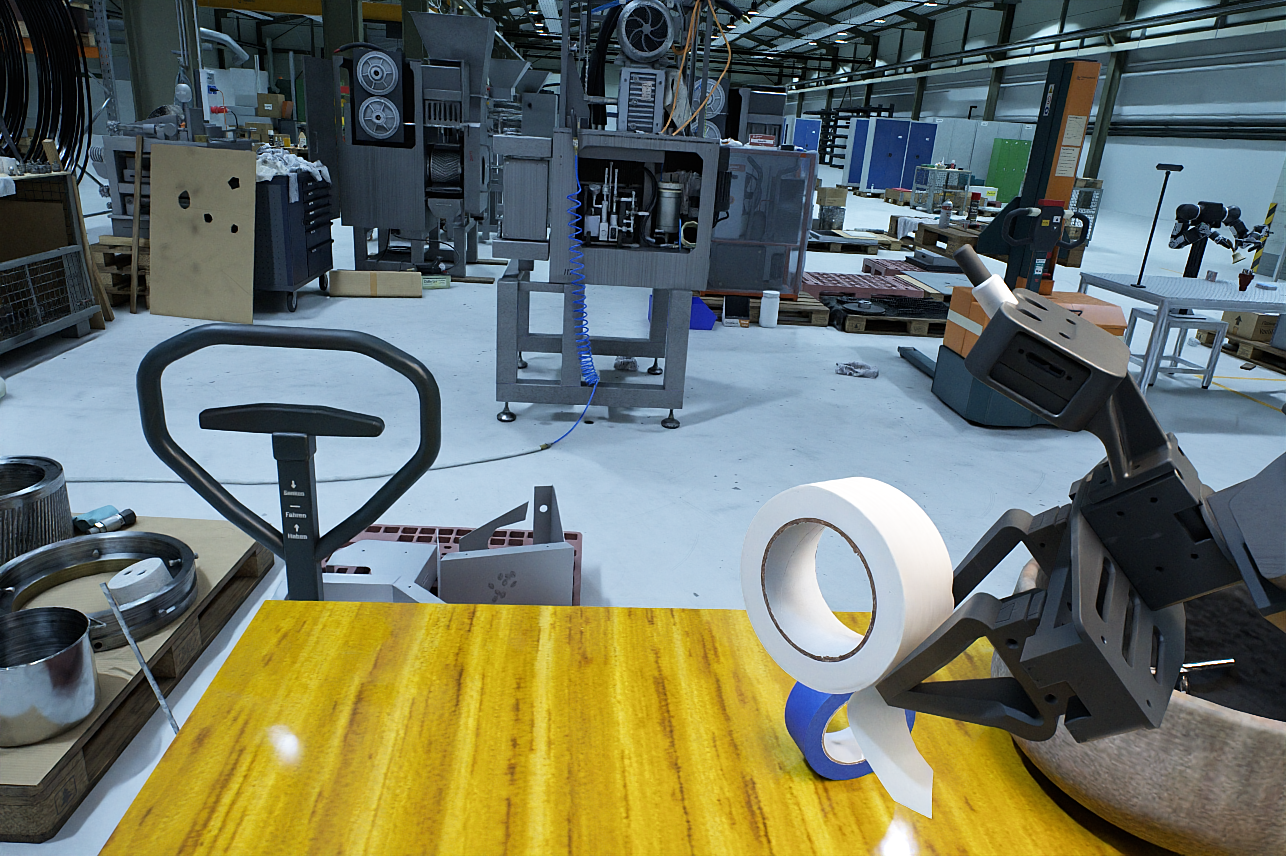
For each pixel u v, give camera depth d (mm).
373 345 1116
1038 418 4788
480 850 710
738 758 835
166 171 5771
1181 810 692
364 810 742
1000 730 902
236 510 1191
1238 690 918
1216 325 5787
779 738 866
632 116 4355
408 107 8124
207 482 1176
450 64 7612
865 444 4386
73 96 6251
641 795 780
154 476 3449
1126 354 305
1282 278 12186
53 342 5133
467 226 7991
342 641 972
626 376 5271
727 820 759
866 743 387
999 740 886
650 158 4035
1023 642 303
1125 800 717
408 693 894
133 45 9163
